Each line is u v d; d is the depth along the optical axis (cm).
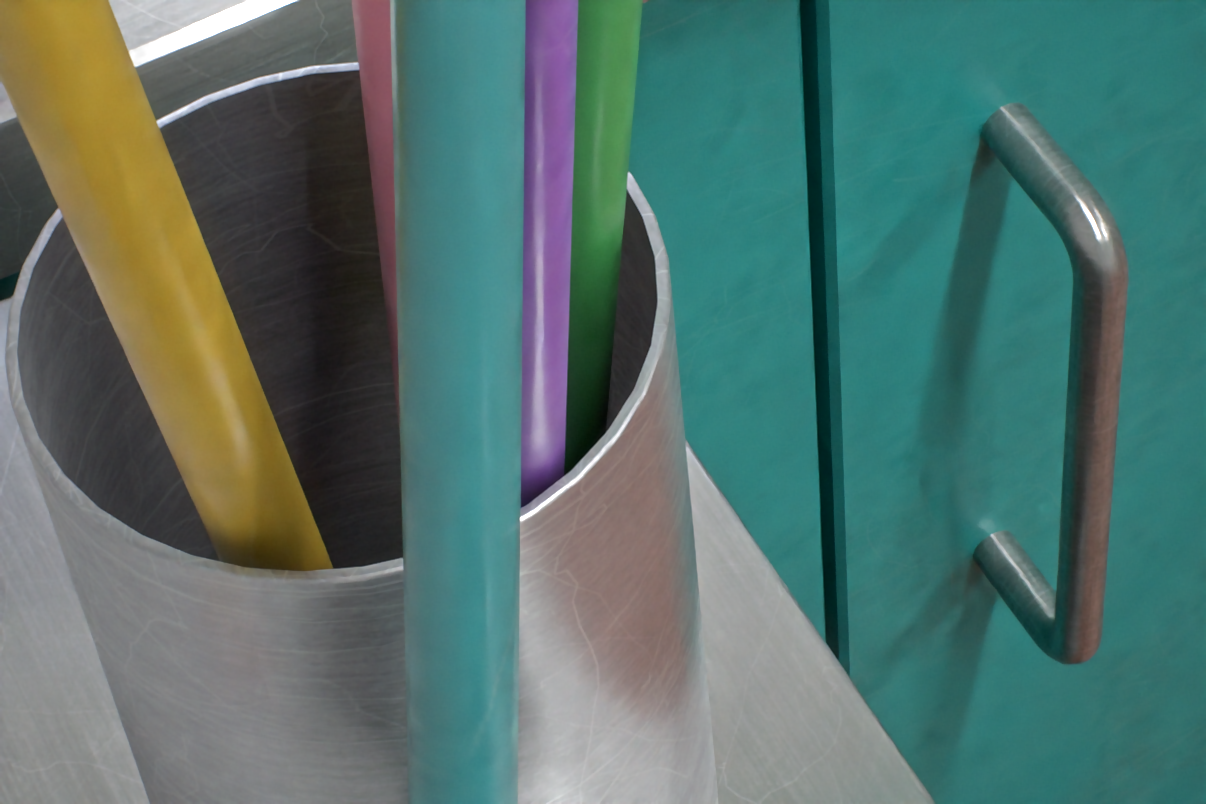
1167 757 99.7
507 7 29.1
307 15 58.5
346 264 45.0
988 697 91.7
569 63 31.8
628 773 43.0
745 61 67.9
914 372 78.8
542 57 31.4
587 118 37.6
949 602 87.1
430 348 31.5
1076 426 75.7
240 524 37.3
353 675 38.7
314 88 42.3
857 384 78.0
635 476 39.1
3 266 59.2
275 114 42.5
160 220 32.4
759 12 67.1
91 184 31.5
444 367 31.6
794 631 51.4
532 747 40.9
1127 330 82.0
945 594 86.7
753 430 77.3
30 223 58.8
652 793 44.0
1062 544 79.6
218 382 34.9
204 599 38.0
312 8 58.4
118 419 43.9
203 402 35.0
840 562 83.4
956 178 74.2
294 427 47.2
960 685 90.5
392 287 42.7
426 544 33.3
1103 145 76.0
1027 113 73.1
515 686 35.2
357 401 47.2
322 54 59.3
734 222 71.5
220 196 43.2
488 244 30.7
